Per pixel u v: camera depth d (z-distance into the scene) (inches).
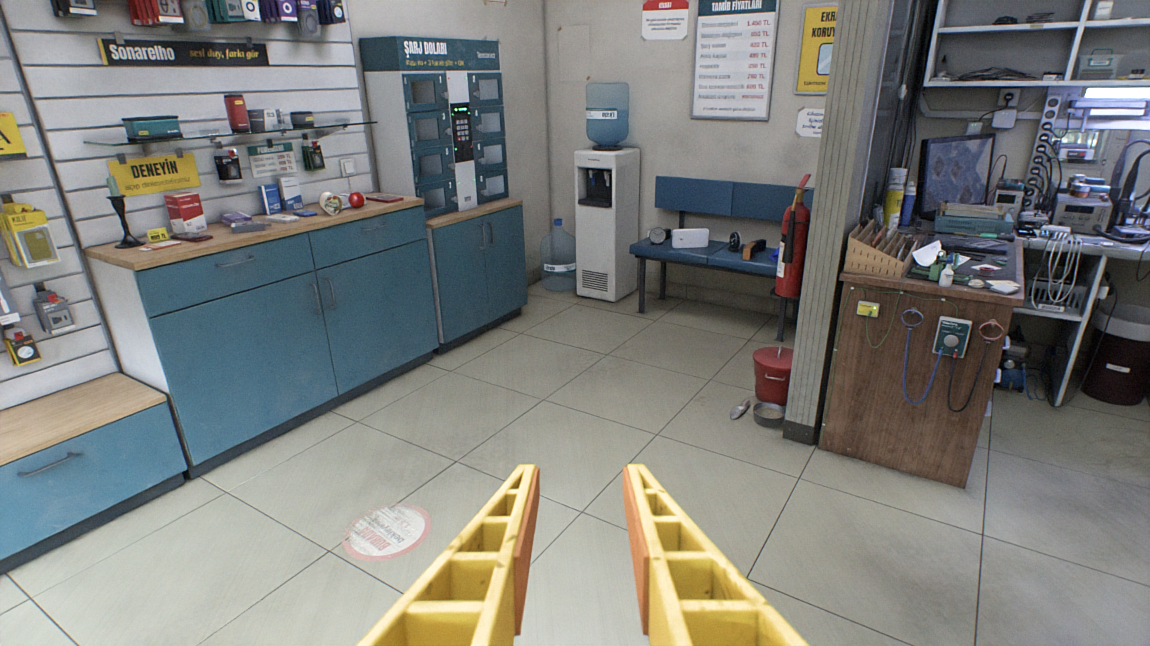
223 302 92.18
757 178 147.79
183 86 94.89
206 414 93.34
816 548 80.22
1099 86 104.13
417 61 118.65
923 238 107.43
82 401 86.34
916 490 90.95
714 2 139.73
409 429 108.40
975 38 117.31
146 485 88.14
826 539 81.74
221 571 77.95
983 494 89.94
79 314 89.42
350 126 120.42
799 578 75.54
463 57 128.28
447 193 131.22
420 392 120.95
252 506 89.75
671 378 125.04
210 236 92.47
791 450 100.89
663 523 4.47
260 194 106.77
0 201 79.94
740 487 92.12
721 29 140.82
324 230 104.02
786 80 137.35
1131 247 100.27
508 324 153.06
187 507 89.70
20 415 82.99
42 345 86.52
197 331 89.85
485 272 140.79
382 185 128.63
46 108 81.95
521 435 106.13
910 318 87.08
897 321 88.13
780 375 110.80
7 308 80.17
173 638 68.78
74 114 84.51
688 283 166.80
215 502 90.59
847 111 83.04
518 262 150.34
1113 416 109.38
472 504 89.36
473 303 139.40
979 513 86.14
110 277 86.55
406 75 116.47
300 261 101.42
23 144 77.01
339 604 72.82
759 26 136.42
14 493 75.53
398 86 117.25
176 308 86.84
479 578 3.88
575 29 160.05
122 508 88.27
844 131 84.02
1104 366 112.30
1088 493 89.84
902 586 74.22
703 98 148.10
